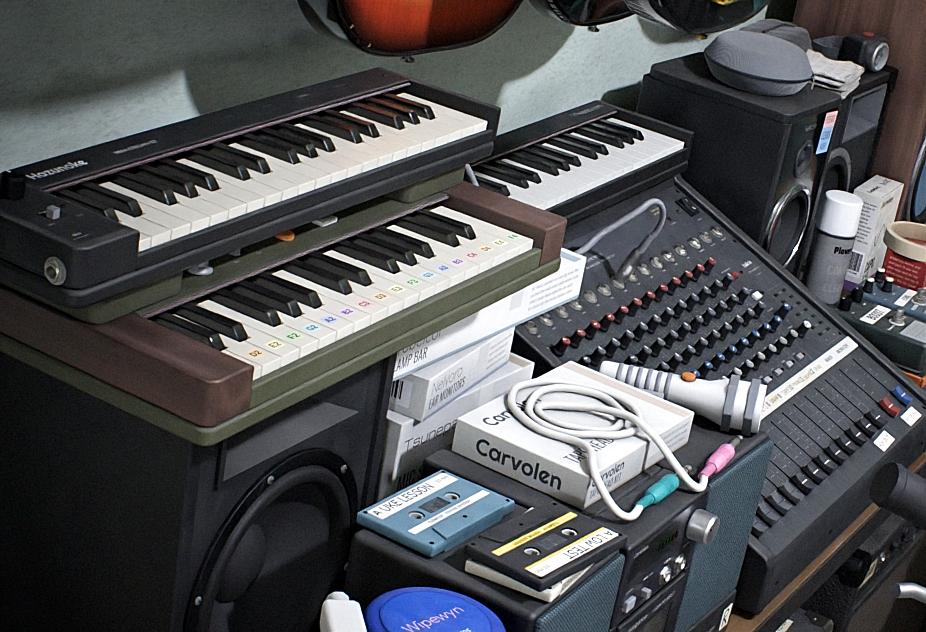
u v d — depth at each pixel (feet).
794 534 5.562
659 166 6.582
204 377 3.437
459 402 4.870
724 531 4.985
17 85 4.330
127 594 4.018
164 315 3.676
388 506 4.242
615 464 4.562
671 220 6.650
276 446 4.140
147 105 4.814
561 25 6.790
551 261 4.637
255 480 4.098
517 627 4.021
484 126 4.685
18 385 4.090
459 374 4.814
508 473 4.559
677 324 6.125
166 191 3.748
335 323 3.866
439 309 4.165
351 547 4.167
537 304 5.131
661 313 6.122
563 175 6.167
